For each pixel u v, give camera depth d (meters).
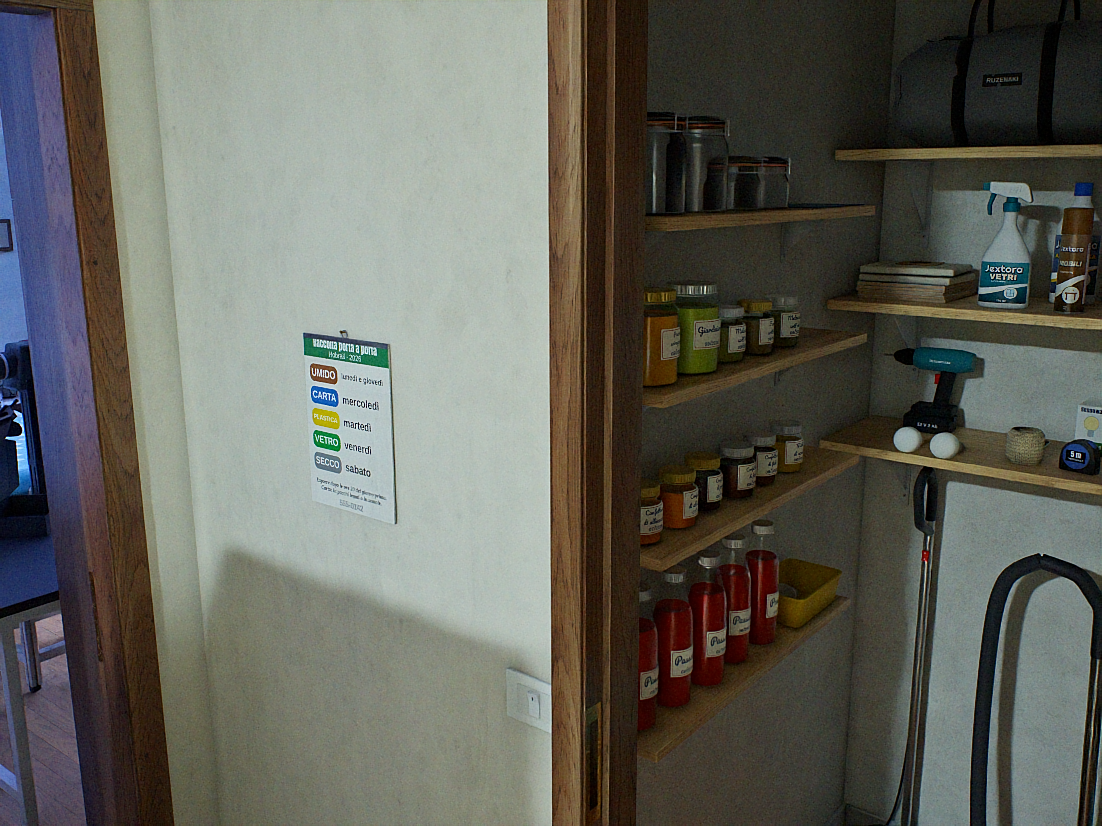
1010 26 2.281
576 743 1.491
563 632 1.466
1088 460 2.087
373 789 1.838
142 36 1.838
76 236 1.794
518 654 1.544
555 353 1.383
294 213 1.689
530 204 1.376
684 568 1.791
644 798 1.977
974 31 2.329
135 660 1.986
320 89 1.595
